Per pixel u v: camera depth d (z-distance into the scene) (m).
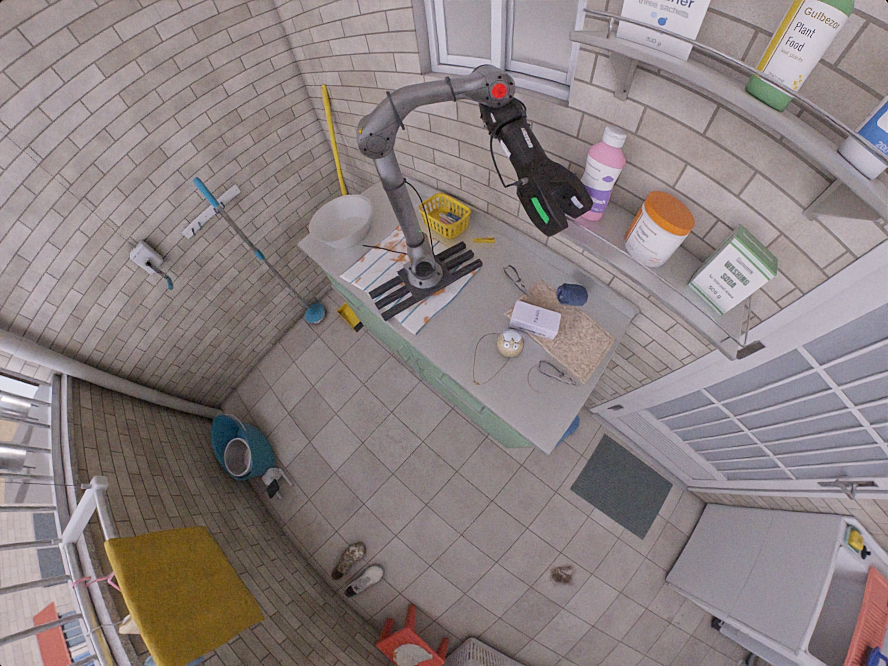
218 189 0.914
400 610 1.051
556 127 0.489
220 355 1.426
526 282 0.817
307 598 0.920
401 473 1.388
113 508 0.482
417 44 0.495
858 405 0.234
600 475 1.275
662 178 0.405
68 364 0.566
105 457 0.582
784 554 0.440
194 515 0.820
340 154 1.217
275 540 1.138
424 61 0.549
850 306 0.203
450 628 0.991
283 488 1.371
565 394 0.669
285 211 1.278
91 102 0.309
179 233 0.871
